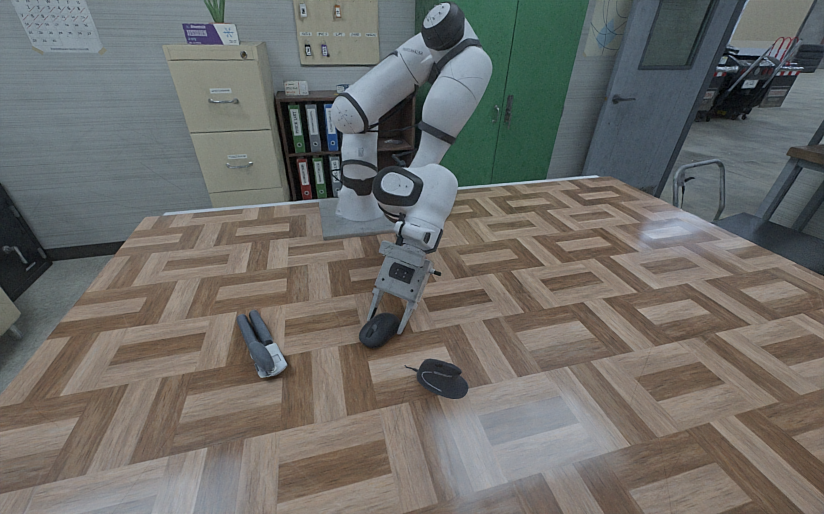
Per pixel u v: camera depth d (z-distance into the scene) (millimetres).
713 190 3764
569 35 2090
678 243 1089
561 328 766
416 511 470
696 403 615
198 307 805
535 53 2094
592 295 865
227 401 603
